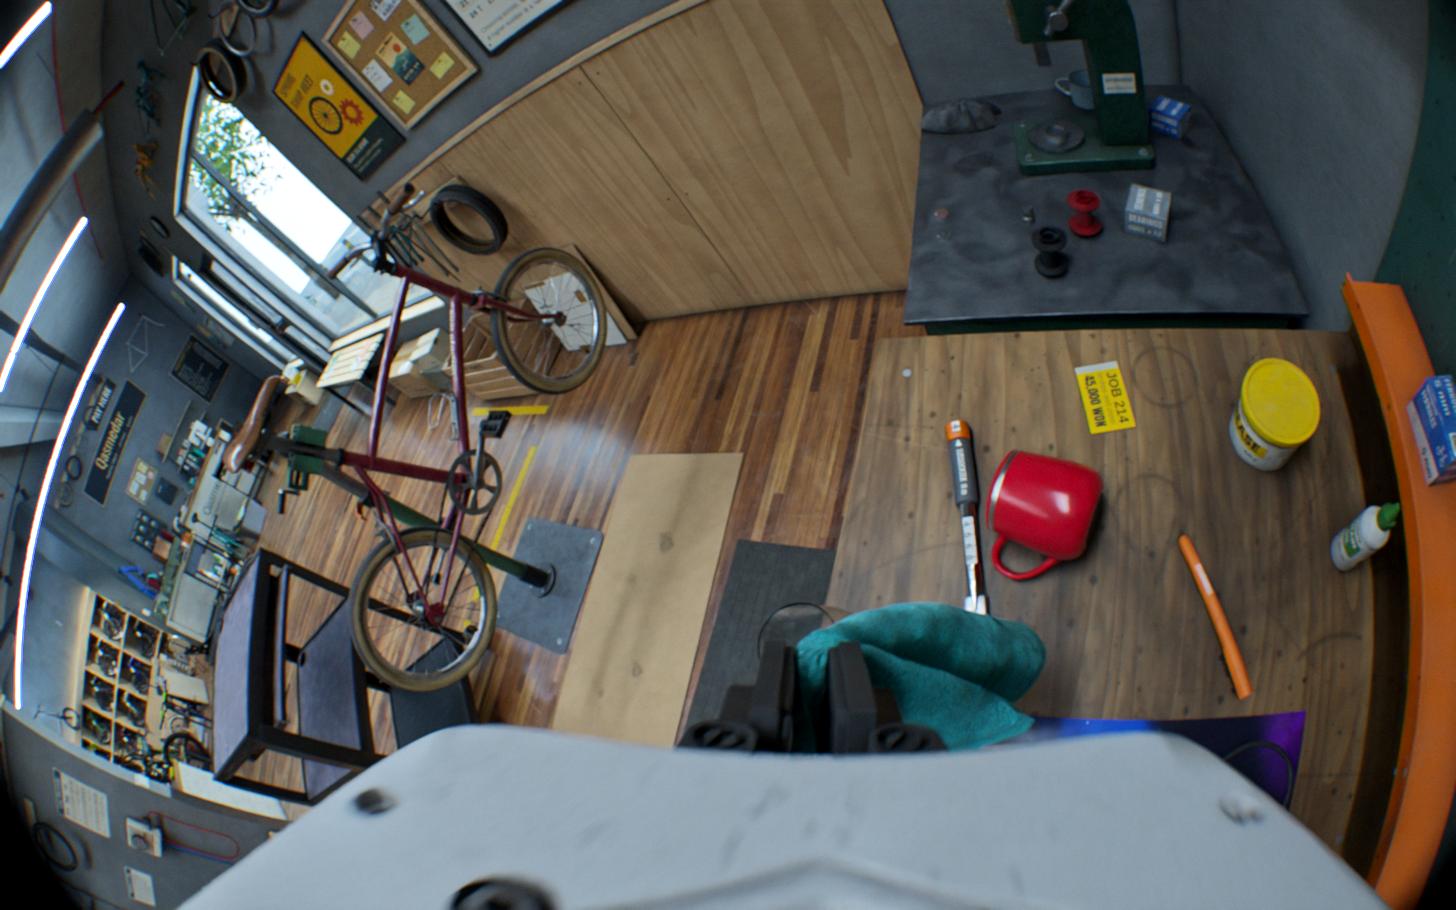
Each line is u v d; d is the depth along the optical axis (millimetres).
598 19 1231
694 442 2045
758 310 2259
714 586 1691
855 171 1540
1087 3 575
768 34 1192
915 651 166
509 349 1553
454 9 1202
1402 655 196
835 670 106
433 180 1966
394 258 2421
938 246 904
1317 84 318
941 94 1225
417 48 1337
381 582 2647
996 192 907
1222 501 413
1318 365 395
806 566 1580
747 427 1964
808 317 2105
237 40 1189
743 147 1565
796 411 1899
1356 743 198
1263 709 291
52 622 2331
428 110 1592
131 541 4509
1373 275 316
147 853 800
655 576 1808
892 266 1860
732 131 1518
